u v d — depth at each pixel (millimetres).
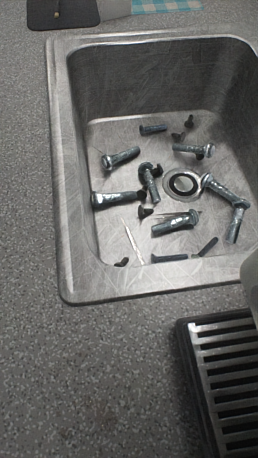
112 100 672
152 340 318
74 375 302
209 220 585
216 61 628
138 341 318
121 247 556
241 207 563
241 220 560
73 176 416
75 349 313
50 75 516
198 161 655
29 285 345
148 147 672
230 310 309
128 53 588
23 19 604
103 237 565
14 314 329
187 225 579
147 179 604
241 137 633
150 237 566
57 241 367
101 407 289
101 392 295
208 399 253
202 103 713
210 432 245
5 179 415
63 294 336
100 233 569
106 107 686
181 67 629
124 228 574
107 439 277
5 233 376
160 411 288
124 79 633
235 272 351
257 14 623
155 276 349
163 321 328
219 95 683
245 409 262
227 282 346
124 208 595
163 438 278
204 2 644
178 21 608
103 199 580
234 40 589
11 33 581
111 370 304
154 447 275
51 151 436
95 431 280
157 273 351
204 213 592
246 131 613
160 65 618
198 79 658
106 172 637
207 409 261
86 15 610
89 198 566
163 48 589
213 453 240
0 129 460
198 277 348
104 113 699
